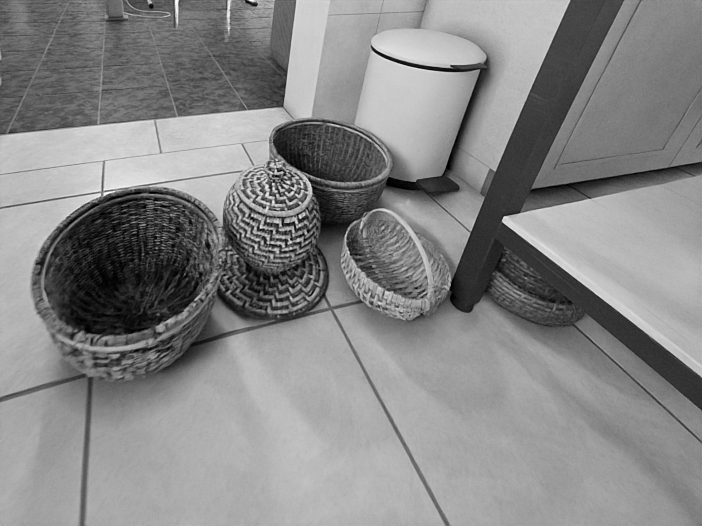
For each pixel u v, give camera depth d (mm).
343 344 631
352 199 781
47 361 594
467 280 670
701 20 789
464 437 535
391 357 619
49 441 512
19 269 734
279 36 1741
